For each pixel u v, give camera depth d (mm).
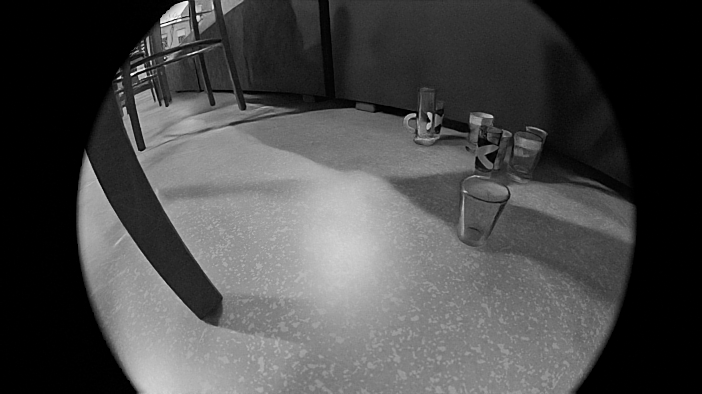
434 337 178
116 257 255
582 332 155
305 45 731
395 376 156
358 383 154
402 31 495
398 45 523
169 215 329
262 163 450
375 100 658
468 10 369
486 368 152
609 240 238
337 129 584
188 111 1113
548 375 135
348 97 723
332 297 214
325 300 211
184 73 2161
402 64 544
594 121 304
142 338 169
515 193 333
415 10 444
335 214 311
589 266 211
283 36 783
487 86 432
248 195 359
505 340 167
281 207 329
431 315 194
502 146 360
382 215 305
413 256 248
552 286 201
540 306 186
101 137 91
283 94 1099
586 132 326
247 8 848
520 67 365
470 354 163
